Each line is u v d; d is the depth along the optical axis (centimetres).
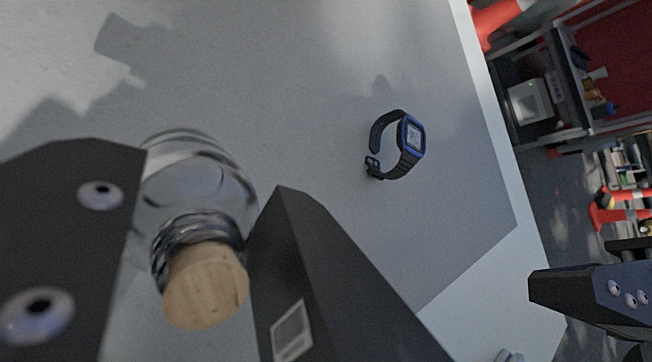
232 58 27.2
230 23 27.8
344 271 6.6
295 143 29.5
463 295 42.1
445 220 43.3
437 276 39.2
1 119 17.0
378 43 42.3
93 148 5.6
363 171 34.7
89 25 20.7
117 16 21.9
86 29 20.6
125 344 18.3
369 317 5.9
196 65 24.9
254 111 27.4
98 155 5.5
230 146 25.2
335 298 5.8
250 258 8.3
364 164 35.1
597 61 252.9
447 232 42.9
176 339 20.0
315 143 31.1
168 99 22.9
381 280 7.1
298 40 32.7
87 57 20.2
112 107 20.5
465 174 50.0
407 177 39.8
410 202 39.0
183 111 23.4
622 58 242.3
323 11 36.4
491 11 238.6
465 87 57.5
